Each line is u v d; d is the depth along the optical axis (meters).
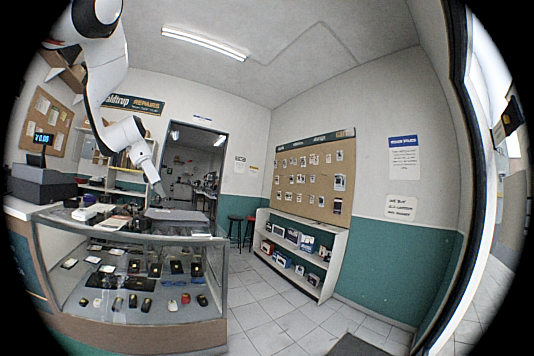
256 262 2.086
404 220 0.894
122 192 1.309
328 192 1.622
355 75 1.379
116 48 0.125
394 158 1.033
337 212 1.436
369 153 1.260
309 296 1.293
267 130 2.946
